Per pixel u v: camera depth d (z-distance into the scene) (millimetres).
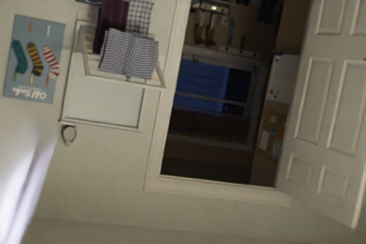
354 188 4113
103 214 4627
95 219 4613
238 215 4983
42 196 4462
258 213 5037
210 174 7775
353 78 4282
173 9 4549
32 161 59
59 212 4519
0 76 4242
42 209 4477
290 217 5137
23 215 56
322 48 4679
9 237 51
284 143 5074
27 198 56
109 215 4642
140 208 4711
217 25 8499
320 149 4532
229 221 4966
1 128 4298
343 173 4255
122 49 3971
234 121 8803
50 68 4311
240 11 8572
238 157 8912
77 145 4483
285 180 4920
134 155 4630
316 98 4671
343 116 4331
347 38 4403
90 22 4361
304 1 5506
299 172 4754
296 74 5066
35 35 4254
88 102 4447
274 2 8406
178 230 4826
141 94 4561
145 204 4719
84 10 4335
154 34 4519
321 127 4556
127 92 4526
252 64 8721
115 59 3972
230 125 8795
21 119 4331
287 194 4866
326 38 4647
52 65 4312
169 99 4636
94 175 4558
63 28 4306
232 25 8478
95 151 4532
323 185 4445
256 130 8935
